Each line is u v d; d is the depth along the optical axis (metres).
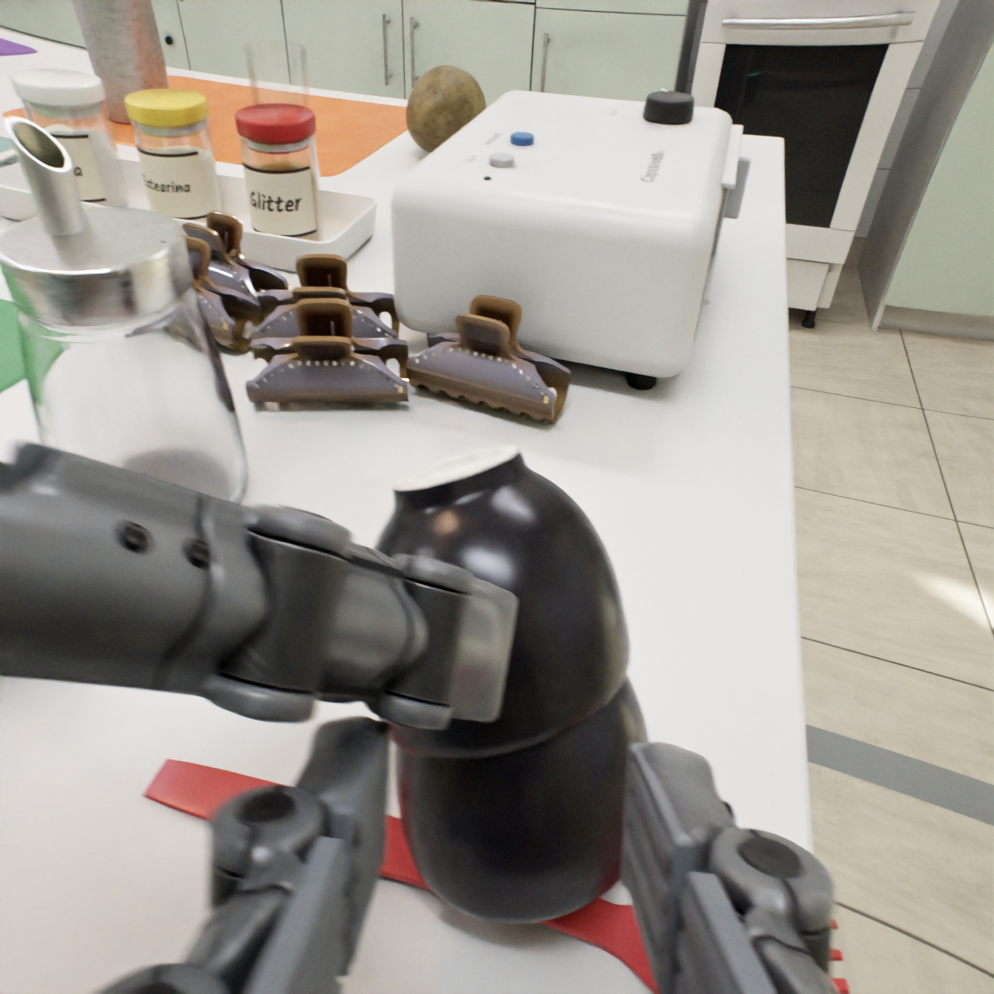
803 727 0.258
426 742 0.179
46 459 0.082
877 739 1.217
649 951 0.109
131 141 0.771
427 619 0.120
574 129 0.482
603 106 0.531
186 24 2.550
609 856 0.184
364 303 0.454
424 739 0.179
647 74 2.161
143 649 0.087
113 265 0.257
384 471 0.362
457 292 0.415
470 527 0.177
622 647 0.189
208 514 0.093
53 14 2.706
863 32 1.899
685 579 0.310
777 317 0.501
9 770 0.240
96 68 0.796
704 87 2.051
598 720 0.184
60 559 0.077
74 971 0.199
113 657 0.086
